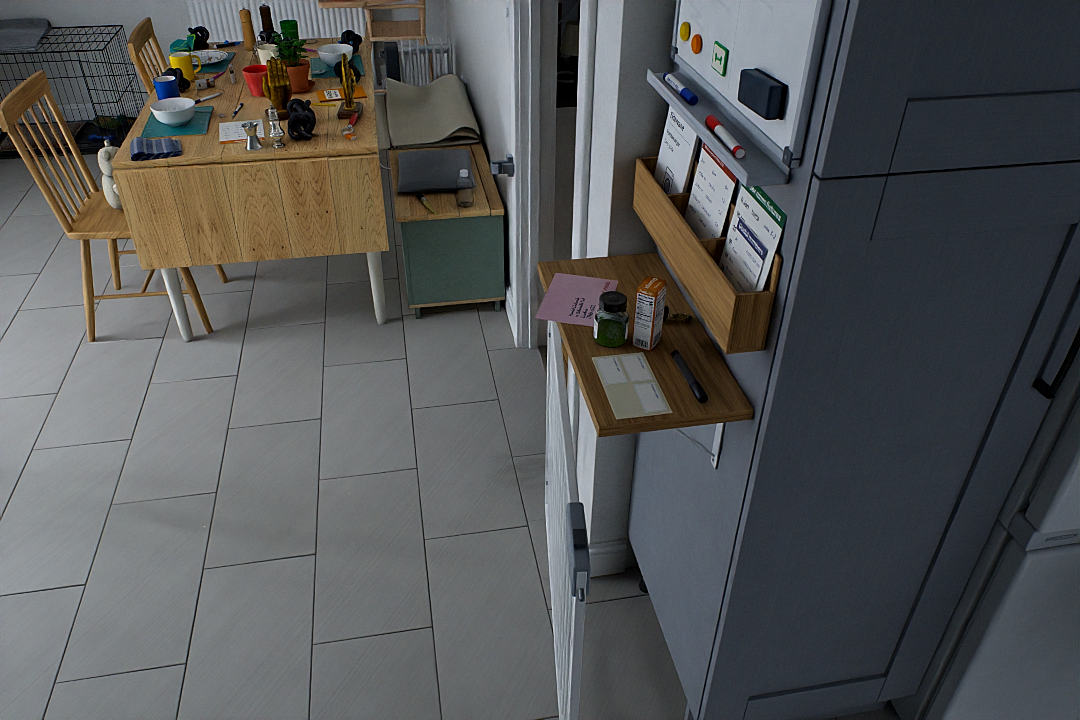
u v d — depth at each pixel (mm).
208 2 4711
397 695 2004
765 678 1713
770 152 1159
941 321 1233
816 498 1413
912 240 1138
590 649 2112
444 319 3345
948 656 1728
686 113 1302
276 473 2619
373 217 2956
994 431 1383
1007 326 1264
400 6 4475
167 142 2813
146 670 2052
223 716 1956
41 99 4957
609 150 1631
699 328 1495
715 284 1254
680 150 1480
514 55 2556
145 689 2011
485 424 2822
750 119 1196
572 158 2935
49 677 2035
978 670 1658
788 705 1772
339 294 3494
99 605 2207
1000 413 1359
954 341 1262
